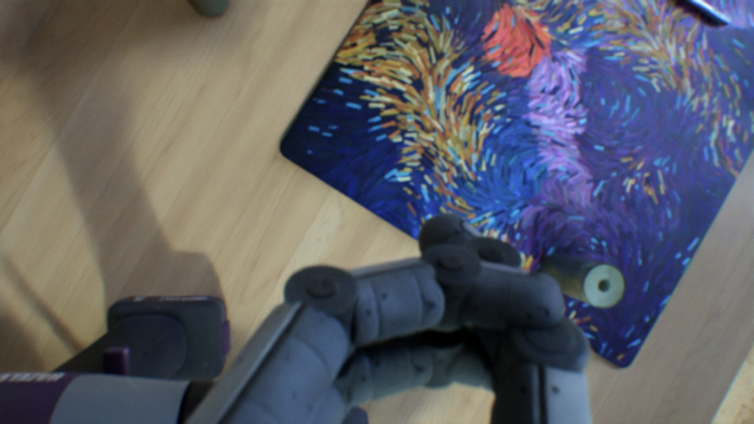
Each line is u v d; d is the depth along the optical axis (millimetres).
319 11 366
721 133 404
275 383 79
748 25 405
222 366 342
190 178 357
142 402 183
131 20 350
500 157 381
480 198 380
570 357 99
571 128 388
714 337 410
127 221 352
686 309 406
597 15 388
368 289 100
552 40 384
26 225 344
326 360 88
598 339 394
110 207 351
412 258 110
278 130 364
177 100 355
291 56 364
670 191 399
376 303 100
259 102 362
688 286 406
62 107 345
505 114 381
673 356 406
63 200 347
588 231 391
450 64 375
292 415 78
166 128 354
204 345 333
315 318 92
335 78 365
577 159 389
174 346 305
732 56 404
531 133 384
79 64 346
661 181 398
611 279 325
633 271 397
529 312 103
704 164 402
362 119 368
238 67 359
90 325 351
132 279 354
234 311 363
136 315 328
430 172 375
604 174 392
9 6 307
